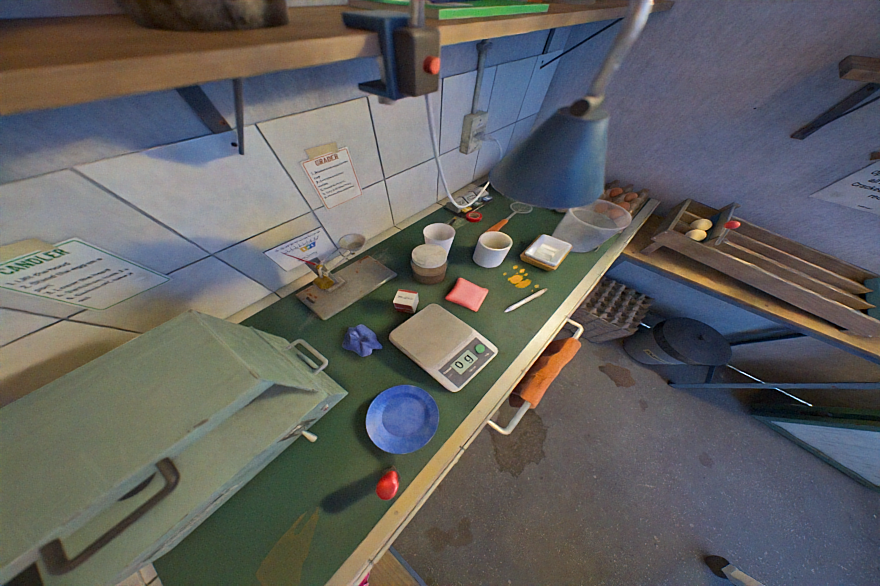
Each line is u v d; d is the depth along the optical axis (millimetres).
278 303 575
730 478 1000
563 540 878
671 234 694
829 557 869
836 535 904
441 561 839
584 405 1154
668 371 1264
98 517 270
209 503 306
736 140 673
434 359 455
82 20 191
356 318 556
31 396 244
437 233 642
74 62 117
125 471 211
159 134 288
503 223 755
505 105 725
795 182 668
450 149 688
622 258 820
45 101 117
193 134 308
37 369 364
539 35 623
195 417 237
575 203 214
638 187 901
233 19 173
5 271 273
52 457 215
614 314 1145
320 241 442
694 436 1088
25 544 183
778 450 1064
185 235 376
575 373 1246
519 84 700
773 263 668
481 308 581
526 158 205
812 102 561
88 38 151
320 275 496
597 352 1318
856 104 529
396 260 669
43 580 242
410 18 183
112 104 251
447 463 401
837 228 687
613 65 153
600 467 1011
